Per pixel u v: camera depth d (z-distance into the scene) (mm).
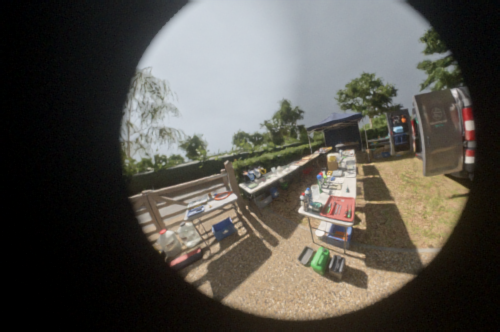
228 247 762
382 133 5042
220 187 1581
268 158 2986
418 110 764
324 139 7475
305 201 838
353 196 887
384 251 452
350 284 283
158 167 2183
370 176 2280
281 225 1315
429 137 686
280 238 1028
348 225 544
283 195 2439
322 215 711
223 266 458
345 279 344
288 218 1486
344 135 6503
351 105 15174
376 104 10446
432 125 646
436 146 614
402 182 1402
